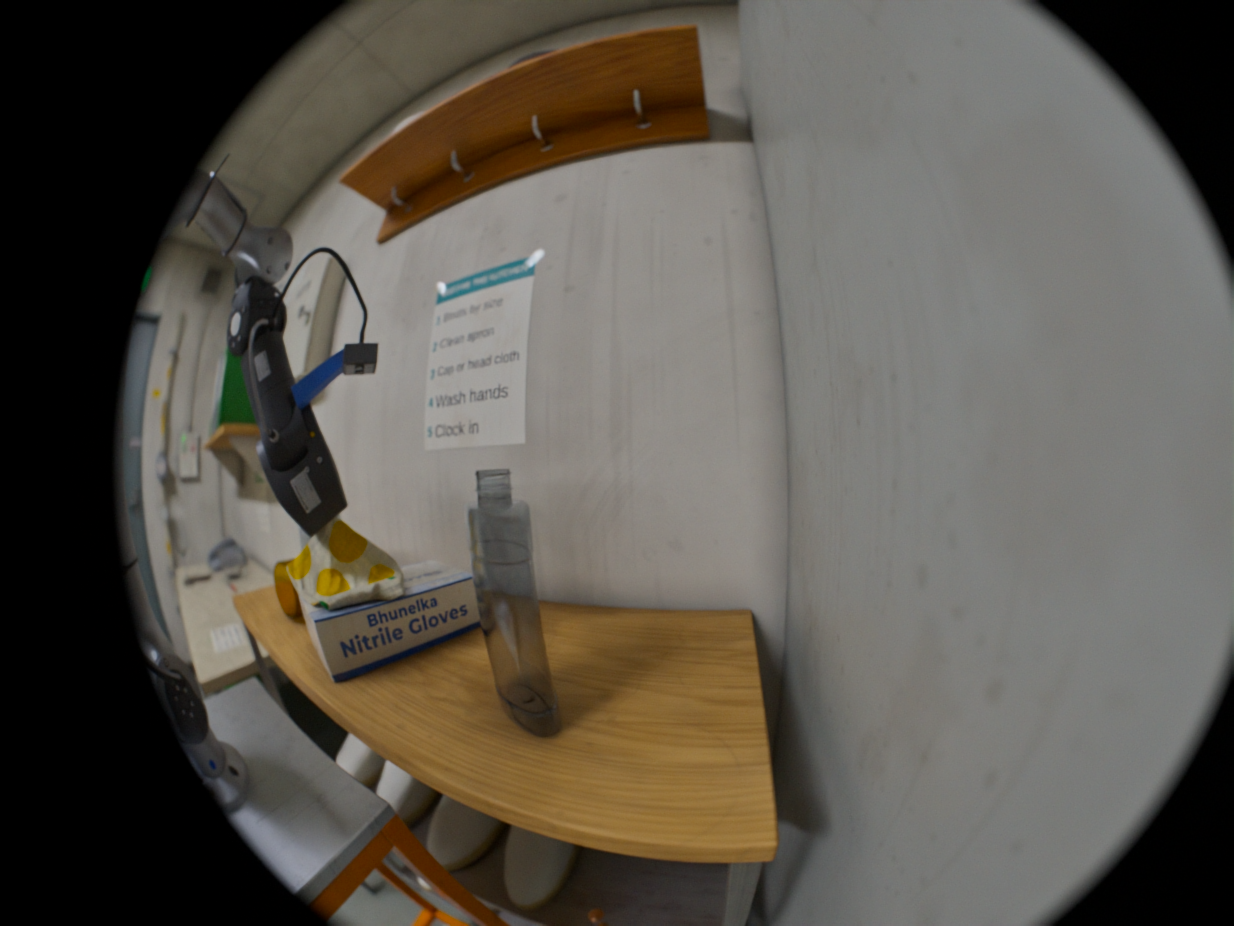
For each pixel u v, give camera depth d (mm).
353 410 511
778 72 187
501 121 369
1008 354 64
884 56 56
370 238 508
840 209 161
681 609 454
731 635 370
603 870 287
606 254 451
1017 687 52
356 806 90
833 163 151
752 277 433
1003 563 68
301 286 451
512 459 471
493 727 195
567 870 265
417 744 150
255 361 146
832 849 132
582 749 189
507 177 455
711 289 439
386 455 500
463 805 300
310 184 555
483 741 177
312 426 216
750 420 439
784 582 440
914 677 107
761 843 111
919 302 105
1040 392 54
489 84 271
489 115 344
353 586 258
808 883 144
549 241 459
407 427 492
